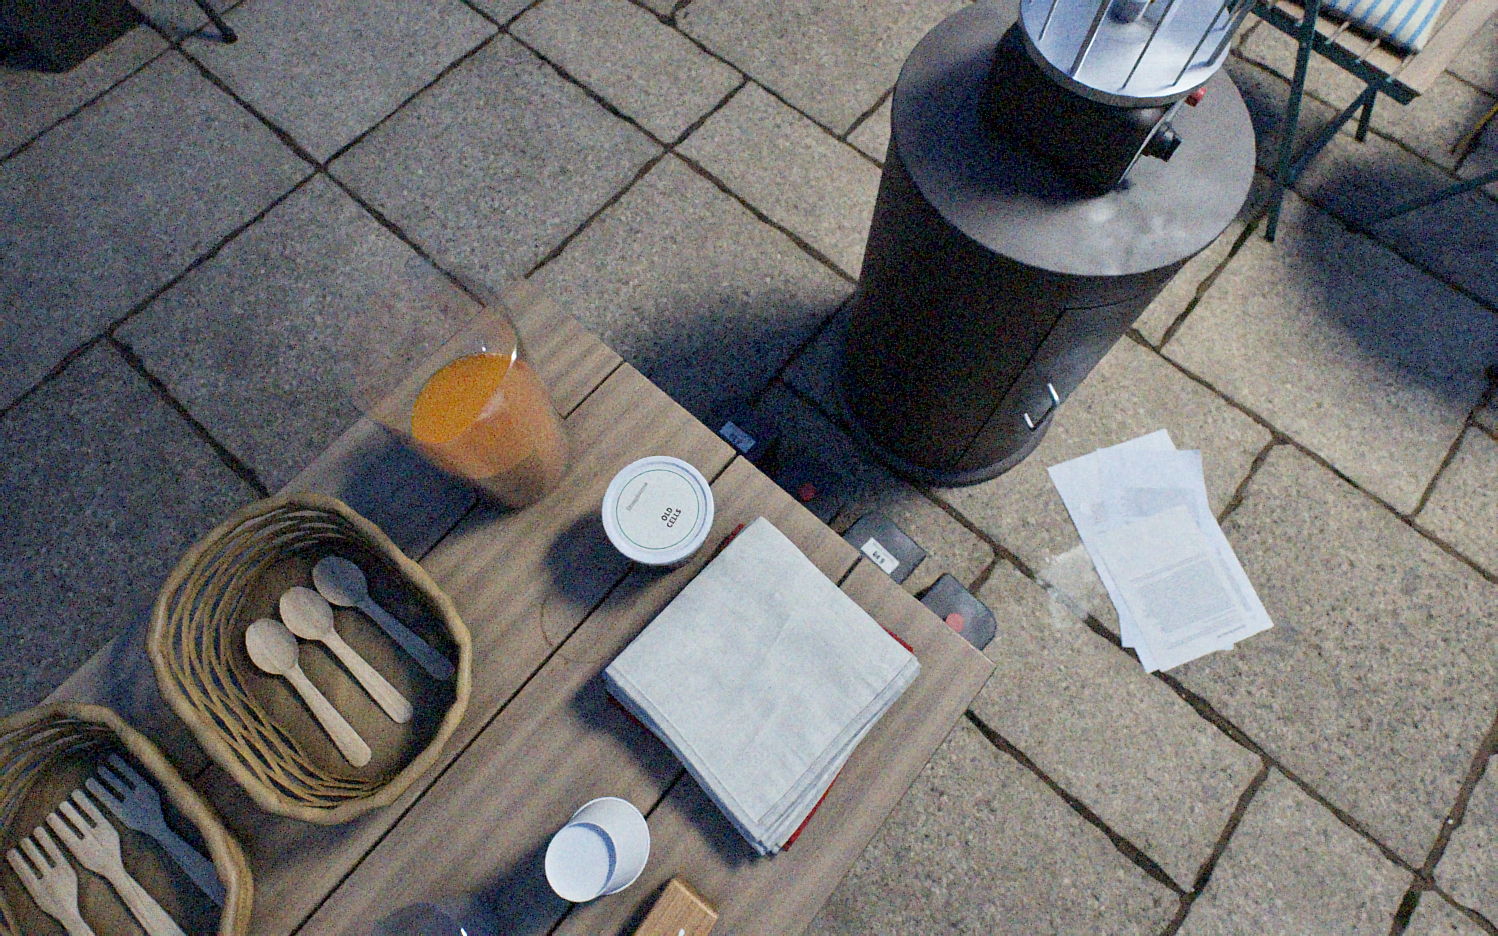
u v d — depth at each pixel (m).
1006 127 0.987
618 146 1.985
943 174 0.998
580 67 2.074
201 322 1.804
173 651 0.642
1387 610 1.590
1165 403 1.745
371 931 0.620
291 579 0.713
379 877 0.633
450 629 0.632
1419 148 1.995
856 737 0.647
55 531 1.633
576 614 0.707
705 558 0.725
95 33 2.049
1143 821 1.453
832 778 0.642
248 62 2.074
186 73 2.060
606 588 0.715
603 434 0.767
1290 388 1.760
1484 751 1.497
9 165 1.954
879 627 0.675
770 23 2.131
